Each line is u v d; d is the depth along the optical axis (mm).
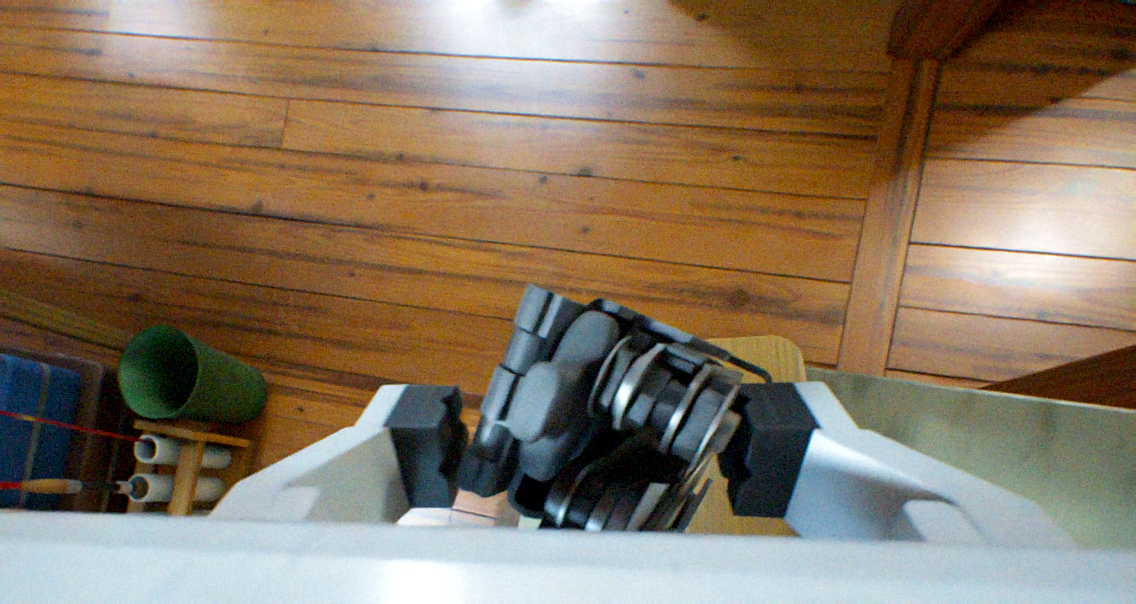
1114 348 1027
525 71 1262
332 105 1345
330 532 52
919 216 1098
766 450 78
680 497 89
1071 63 1068
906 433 266
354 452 80
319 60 1358
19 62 1519
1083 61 1064
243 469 1308
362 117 1329
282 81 1373
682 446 73
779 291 1136
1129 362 460
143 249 1417
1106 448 252
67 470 1216
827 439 72
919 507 58
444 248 1272
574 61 1245
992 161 1085
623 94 1218
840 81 1139
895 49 1107
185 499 1145
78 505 1216
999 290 1065
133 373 1131
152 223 1417
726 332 1150
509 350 84
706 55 1191
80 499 1218
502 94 1269
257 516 66
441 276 1269
